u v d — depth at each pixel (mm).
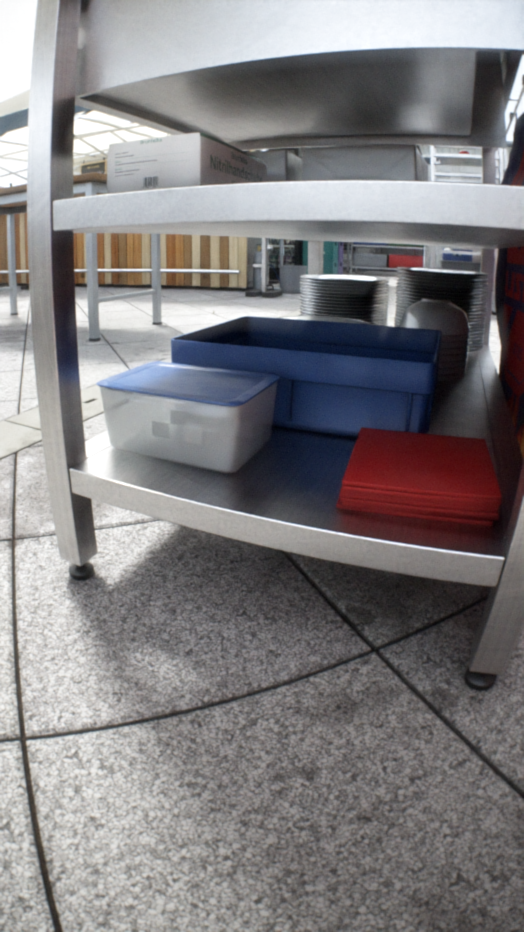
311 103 641
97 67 521
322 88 569
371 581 638
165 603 603
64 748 365
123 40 499
